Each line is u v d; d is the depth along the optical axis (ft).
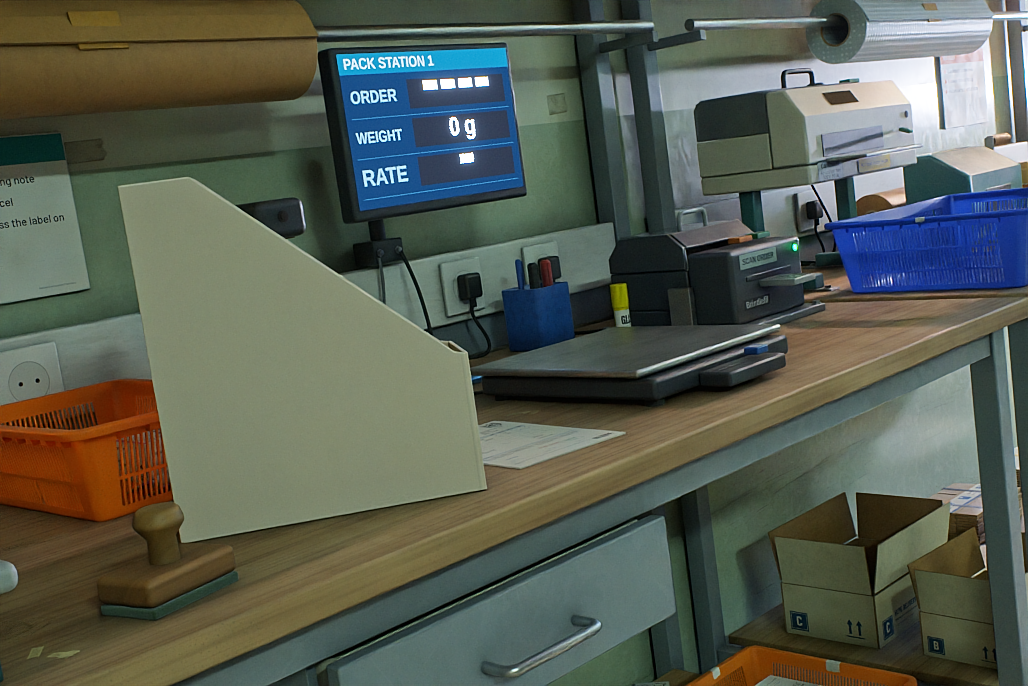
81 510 4.176
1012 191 7.903
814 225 9.064
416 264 6.484
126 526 4.031
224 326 3.662
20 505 4.502
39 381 5.043
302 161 6.174
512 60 7.205
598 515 4.098
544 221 7.394
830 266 8.744
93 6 4.700
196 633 2.924
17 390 4.980
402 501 3.814
